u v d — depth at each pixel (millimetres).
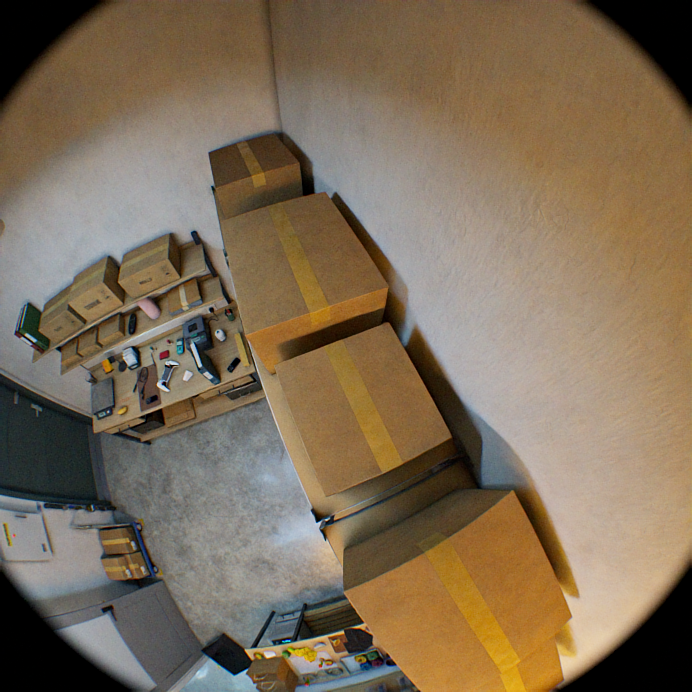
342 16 343
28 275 962
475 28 172
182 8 411
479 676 193
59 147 615
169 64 641
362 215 787
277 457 2542
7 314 981
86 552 1288
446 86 286
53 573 730
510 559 341
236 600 1759
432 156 407
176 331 2170
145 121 822
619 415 231
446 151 371
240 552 2044
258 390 2651
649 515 160
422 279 624
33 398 1577
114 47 402
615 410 237
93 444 2373
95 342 1531
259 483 2409
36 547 711
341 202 897
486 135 284
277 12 549
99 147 775
